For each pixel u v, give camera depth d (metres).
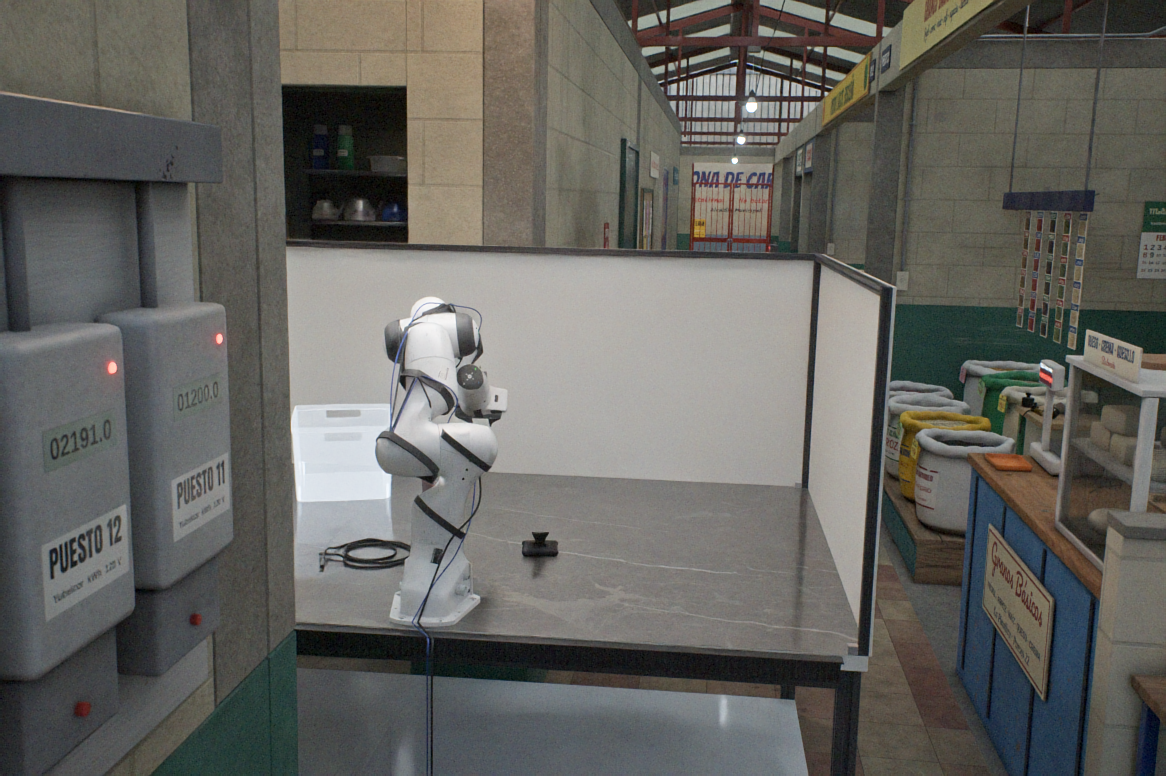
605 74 5.370
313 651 2.299
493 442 2.354
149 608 1.064
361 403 3.546
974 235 6.923
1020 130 6.790
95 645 0.958
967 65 6.764
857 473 2.400
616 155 6.083
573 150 4.346
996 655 3.732
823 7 13.339
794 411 3.407
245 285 1.391
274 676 1.539
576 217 4.518
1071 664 2.977
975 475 4.117
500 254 3.419
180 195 1.172
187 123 1.102
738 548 2.818
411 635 2.228
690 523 3.026
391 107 7.718
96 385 0.914
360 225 7.597
